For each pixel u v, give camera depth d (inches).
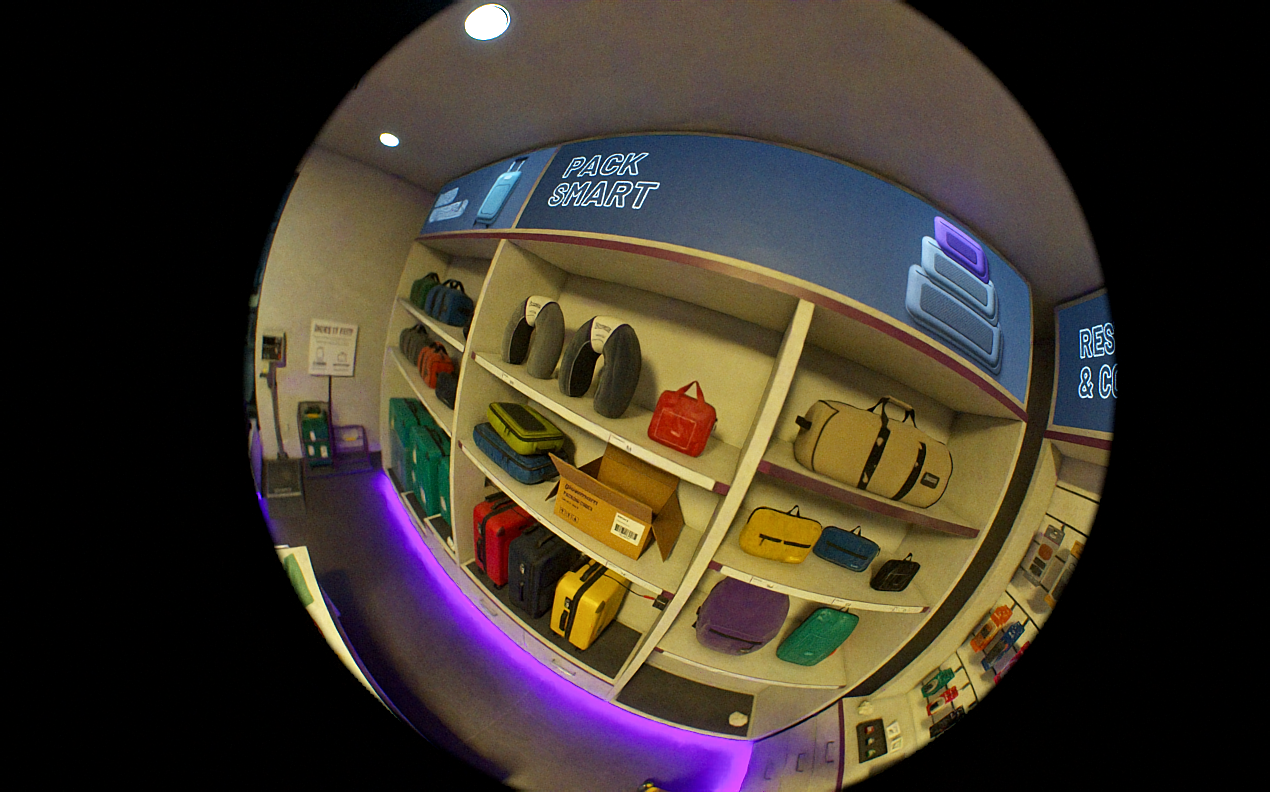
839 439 23.35
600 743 16.32
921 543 26.44
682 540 37.87
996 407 17.12
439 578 41.05
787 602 26.63
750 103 19.47
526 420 38.64
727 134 25.53
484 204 38.23
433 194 57.23
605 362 32.27
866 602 19.61
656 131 28.26
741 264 25.06
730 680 38.33
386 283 54.81
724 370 41.85
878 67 6.83
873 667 16.59
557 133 31.37
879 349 25.20
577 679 30.02
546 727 16.05
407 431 52.27
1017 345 14.57
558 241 30.35
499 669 26.62
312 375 28.08
